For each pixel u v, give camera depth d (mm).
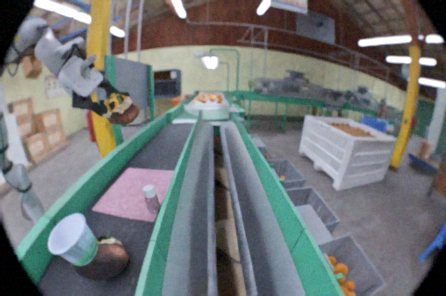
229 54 4513
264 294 253
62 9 1152
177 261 291
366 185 1784
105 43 1080
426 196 1201
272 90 3478
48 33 166
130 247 284
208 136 1124
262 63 4691
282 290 237
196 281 276
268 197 471
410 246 689
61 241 156
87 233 178
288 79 3756
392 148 1639
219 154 1462
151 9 3326
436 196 1096
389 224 1049
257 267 322
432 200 1069
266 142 3386
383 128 2051
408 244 722
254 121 4334
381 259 736
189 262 309
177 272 267
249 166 677
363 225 1152
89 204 382
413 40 1160
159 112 4994
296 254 269
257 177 588
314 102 3774
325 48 4584
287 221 331
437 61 1896
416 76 1349
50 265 150
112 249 206
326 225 763
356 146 1525
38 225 176
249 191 562
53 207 246
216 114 1708
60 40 1816
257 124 4842
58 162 2069
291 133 4083
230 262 522
